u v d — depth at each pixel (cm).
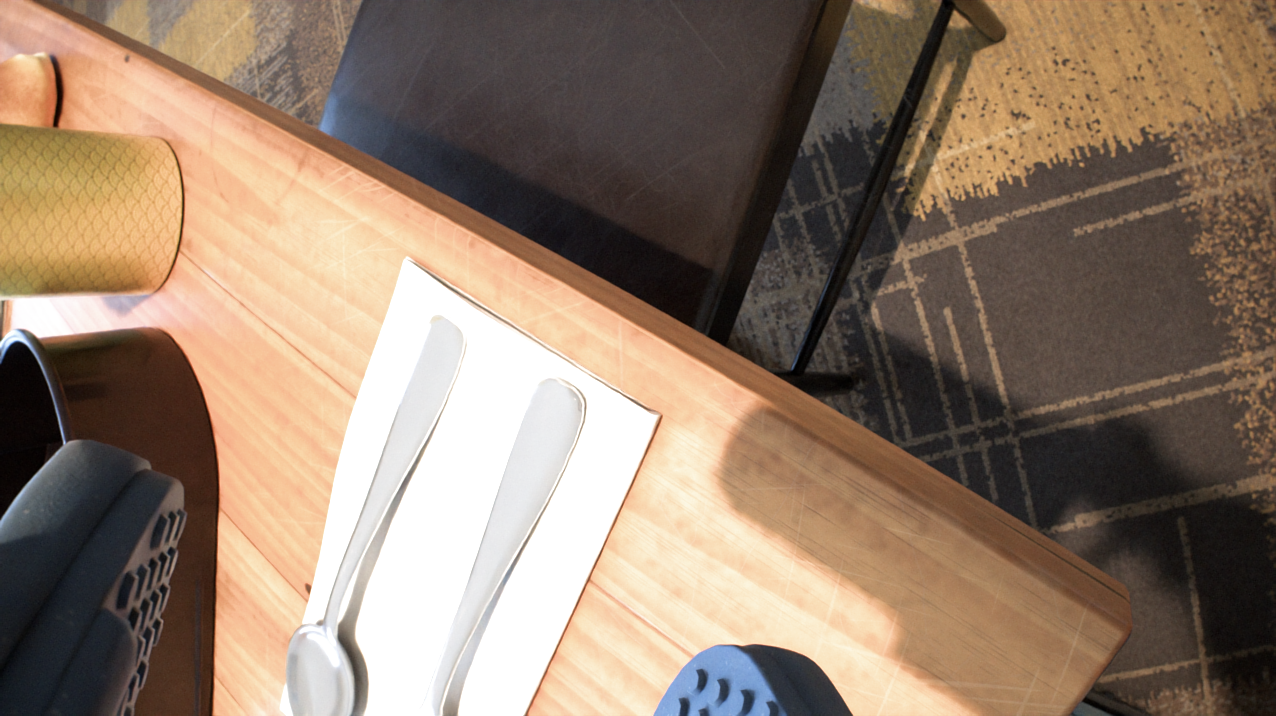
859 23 86.5
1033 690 17.3
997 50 79.2
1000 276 83.0
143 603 5.7
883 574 19.0
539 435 22.8
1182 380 74.3
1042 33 76.3
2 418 33.5
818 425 20.0
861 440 20.4
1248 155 67.4
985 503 19.9
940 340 87.4
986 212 82.8
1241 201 68.6
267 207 29.3
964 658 18.1
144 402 30.6
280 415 30.2
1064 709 17.0
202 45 154.0
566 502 23.0
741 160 48.6
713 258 50.5
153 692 33.3
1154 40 70.3
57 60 40.3
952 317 86.3
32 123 38.6
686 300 51.6
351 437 27.1
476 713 26.2
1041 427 82.8
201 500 32.6
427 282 24.4
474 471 24.6
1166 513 76.6
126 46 36.1
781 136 49.7
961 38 80.9
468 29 57.4
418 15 59.9
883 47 85.6
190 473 31.9
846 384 89.4
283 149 28.4
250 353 30.8
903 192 87.1
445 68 59.0
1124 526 79.1
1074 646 16.8
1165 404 75.6
